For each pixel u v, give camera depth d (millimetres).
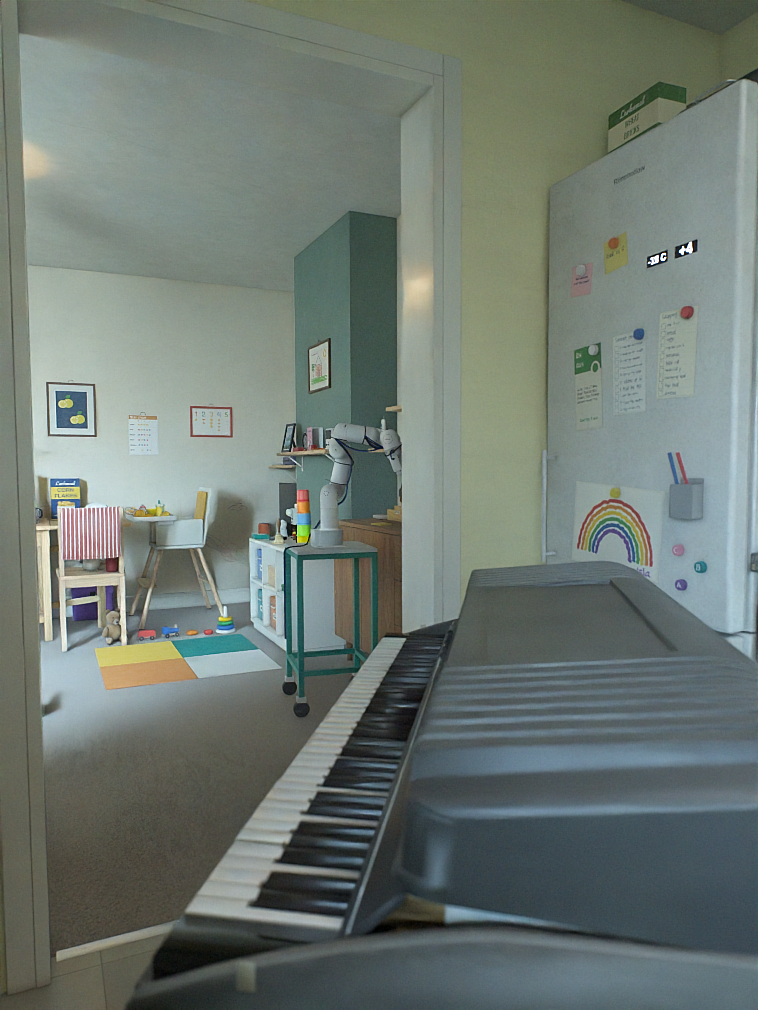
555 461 1949
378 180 3657
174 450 5614
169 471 5607
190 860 2003
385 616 3485
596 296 1786
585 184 1810
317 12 1664
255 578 4914
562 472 1924
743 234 1422
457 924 545
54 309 5207
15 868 1481
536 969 489
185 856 2024
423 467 1889
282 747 2815
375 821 768
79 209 4043
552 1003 489
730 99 1426
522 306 1945
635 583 1218
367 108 1893
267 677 3765
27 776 1481
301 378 4919
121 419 5439
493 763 551
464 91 1836
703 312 1499
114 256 4934
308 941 575
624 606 1065
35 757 1485
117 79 2701
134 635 4737
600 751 538
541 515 2010
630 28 2047
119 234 4475
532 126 1927
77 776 2557
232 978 529
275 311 5890
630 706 614
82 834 2150
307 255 4734
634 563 1697
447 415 1849
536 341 1971
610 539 1767
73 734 2965
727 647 817
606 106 2027
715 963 468
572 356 1874
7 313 1420
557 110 1958
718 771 511
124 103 2878
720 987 469
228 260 5042
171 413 5590
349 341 4133
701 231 1498
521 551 1988
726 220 1443
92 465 5371
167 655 4202
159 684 3651
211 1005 534
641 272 1650
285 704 3330
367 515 4231
